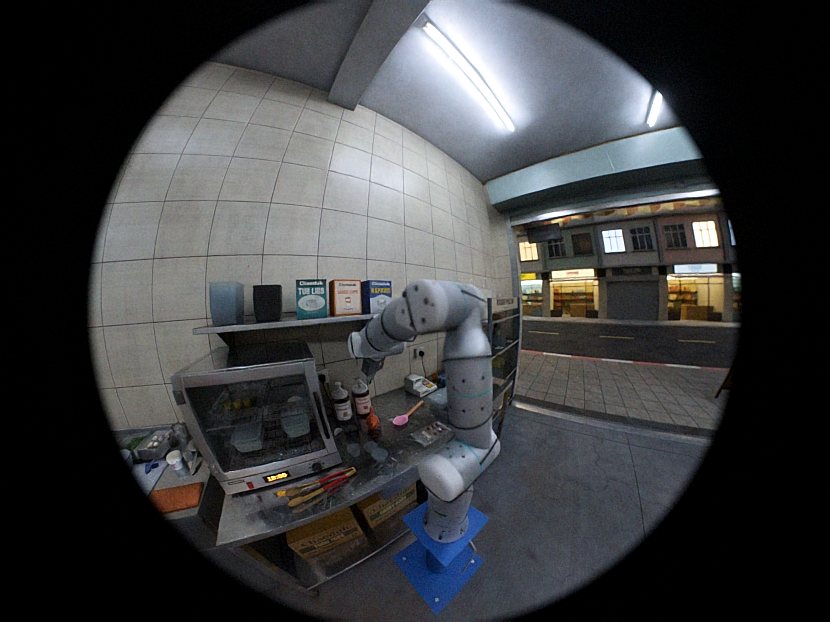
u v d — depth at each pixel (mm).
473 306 343
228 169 426
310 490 330
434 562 284
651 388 1064
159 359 275
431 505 282
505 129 1068
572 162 942
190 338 398
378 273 1084
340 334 930
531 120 868
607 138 669
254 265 616
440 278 1461
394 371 1168
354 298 804
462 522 269
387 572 297
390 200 1121
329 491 345
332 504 298
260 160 529
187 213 338
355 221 964
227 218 488
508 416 1726
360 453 552
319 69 440
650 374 1329
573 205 1237
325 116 701
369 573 282
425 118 1058
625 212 996
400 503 635
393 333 404
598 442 848
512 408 1871
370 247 1041
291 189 686
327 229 856
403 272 1212
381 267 1097
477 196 1988
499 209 1873
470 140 1315
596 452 762
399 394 1091
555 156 1226
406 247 1225
